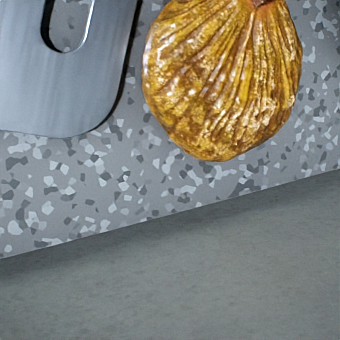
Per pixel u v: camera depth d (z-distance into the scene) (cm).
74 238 13.5
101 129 13.1
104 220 13.7
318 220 14.4
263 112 13.0
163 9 11.9
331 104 15.6
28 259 14.3
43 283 12.8
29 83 11.7
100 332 10.4
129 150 13.5
